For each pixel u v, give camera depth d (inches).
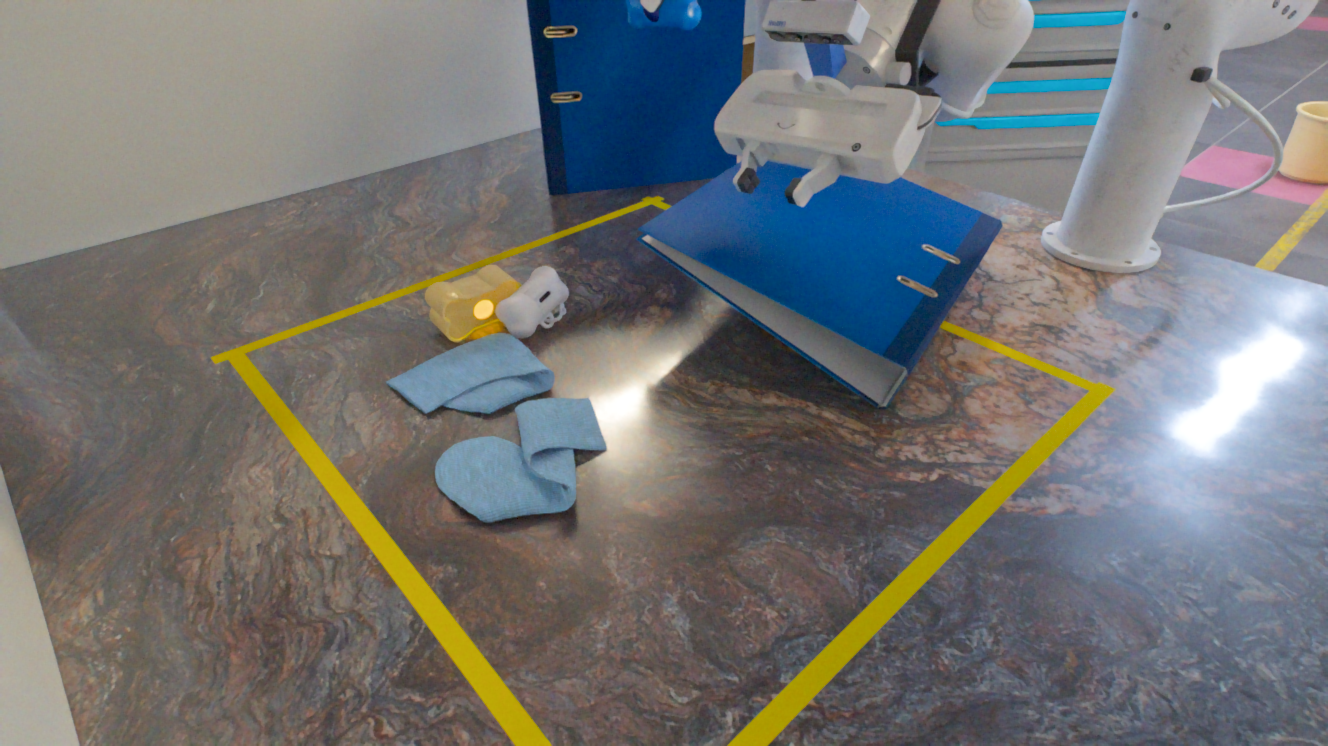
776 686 17.08
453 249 35.62
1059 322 29.64
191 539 20.95
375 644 18.12
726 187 30.65
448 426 24.80
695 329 29.56
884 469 22.88
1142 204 31.48
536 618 18.64
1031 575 19.58
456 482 22.45
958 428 24.43
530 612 18.78
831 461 23.19
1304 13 28.42
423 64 43.15
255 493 22.37
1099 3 72.52
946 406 25.38
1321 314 29.85
